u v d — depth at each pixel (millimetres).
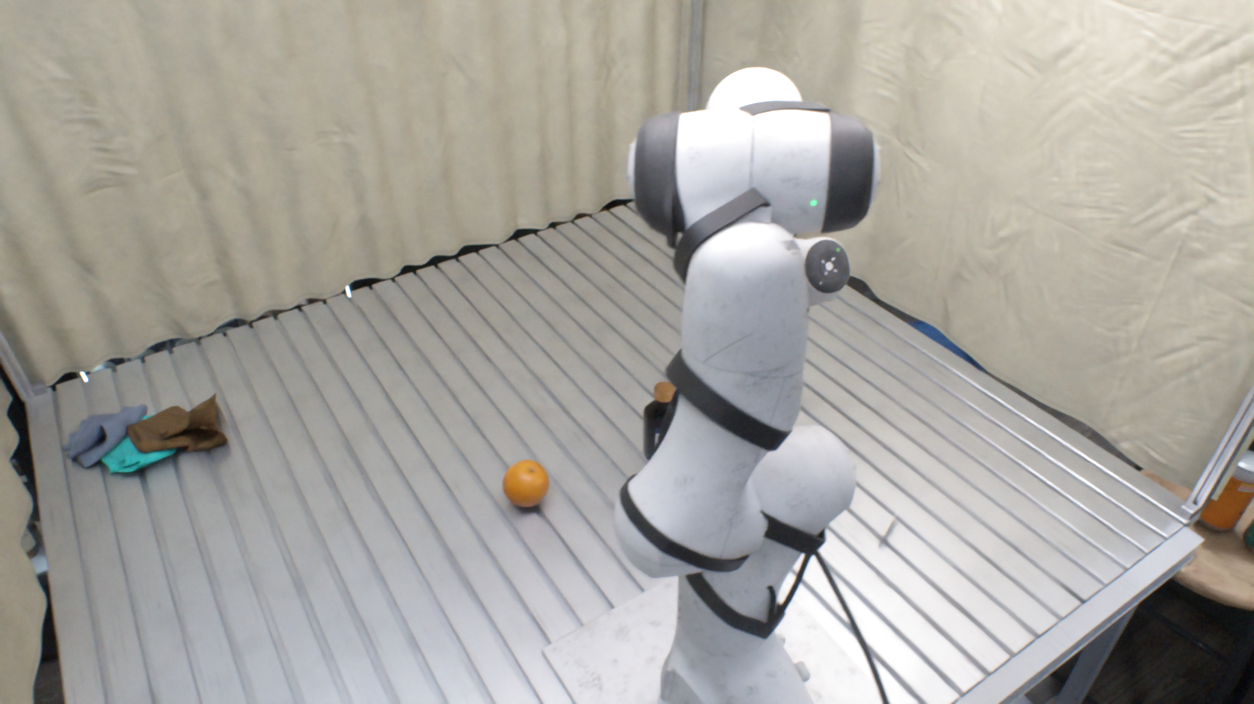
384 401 1510
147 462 1371
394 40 1597
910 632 1131
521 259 1885
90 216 1464
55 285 1481
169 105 1450
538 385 1541
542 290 1802
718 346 709
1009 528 1269
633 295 1782
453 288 1795
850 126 713
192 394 1530
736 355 707
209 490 1345
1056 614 1156
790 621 1134
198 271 1614
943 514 1292
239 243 1627
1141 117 1185
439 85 1697
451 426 1457
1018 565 1215
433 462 1389
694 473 778
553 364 1608
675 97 2034
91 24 1322
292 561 1235
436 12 1623
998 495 1321
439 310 1731
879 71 1563
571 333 1665
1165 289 1252
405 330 1683
